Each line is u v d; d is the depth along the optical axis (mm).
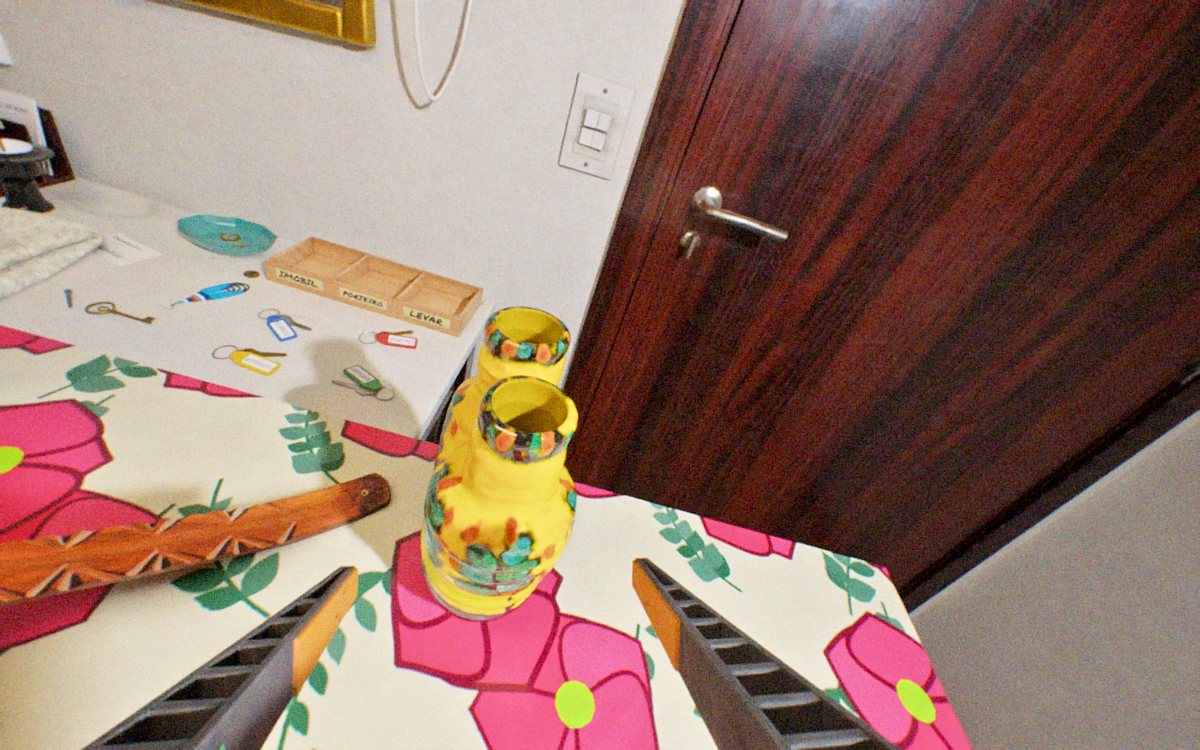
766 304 766
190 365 508
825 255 709
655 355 848
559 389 204
